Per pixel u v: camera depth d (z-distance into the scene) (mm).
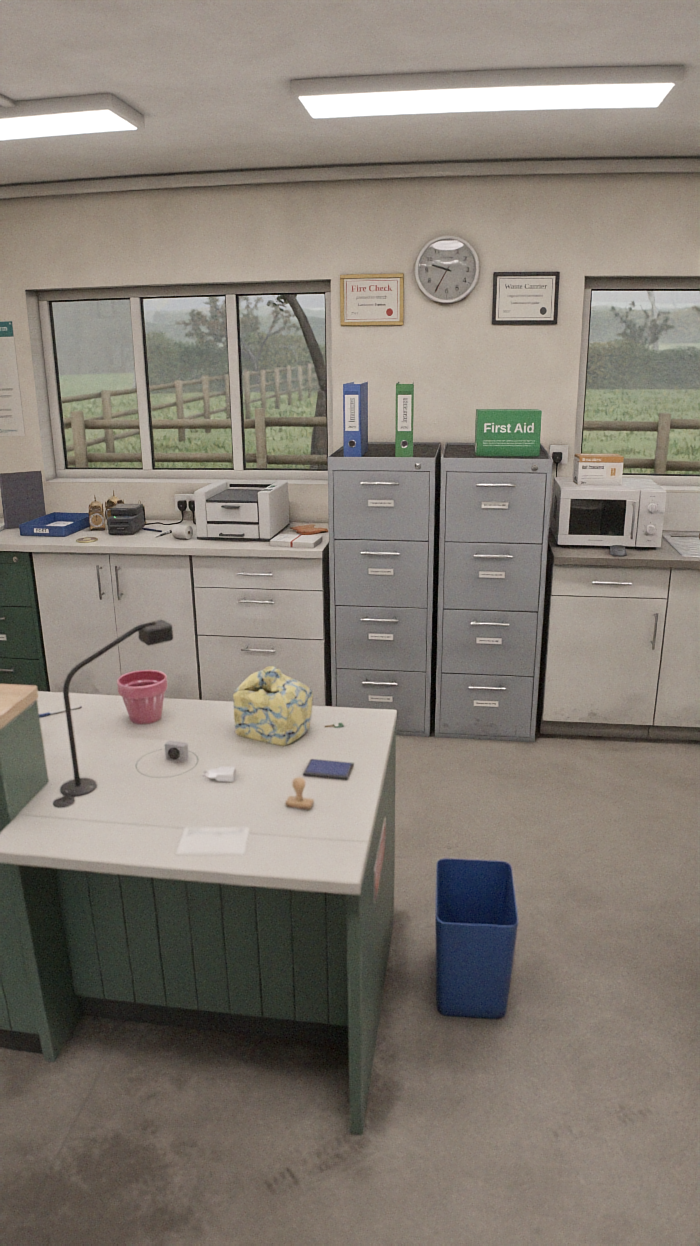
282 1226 1715
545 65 2407
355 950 1759
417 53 2311
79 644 4105
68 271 4136
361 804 1973
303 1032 2200
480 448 3683
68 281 4151
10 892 1975
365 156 3604
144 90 2608
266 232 3949
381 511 3665
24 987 2068
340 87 2524
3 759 1868
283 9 1988
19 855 1784
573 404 3998
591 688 3809
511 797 3425
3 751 1867
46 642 4128
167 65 2378
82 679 4164
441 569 3706
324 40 2204
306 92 2542
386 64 2405
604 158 3604
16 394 4373
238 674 4031
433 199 3801
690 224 3678
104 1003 2270
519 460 3511
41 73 2403
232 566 3863
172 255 4042
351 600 3813
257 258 3992
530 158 3642
